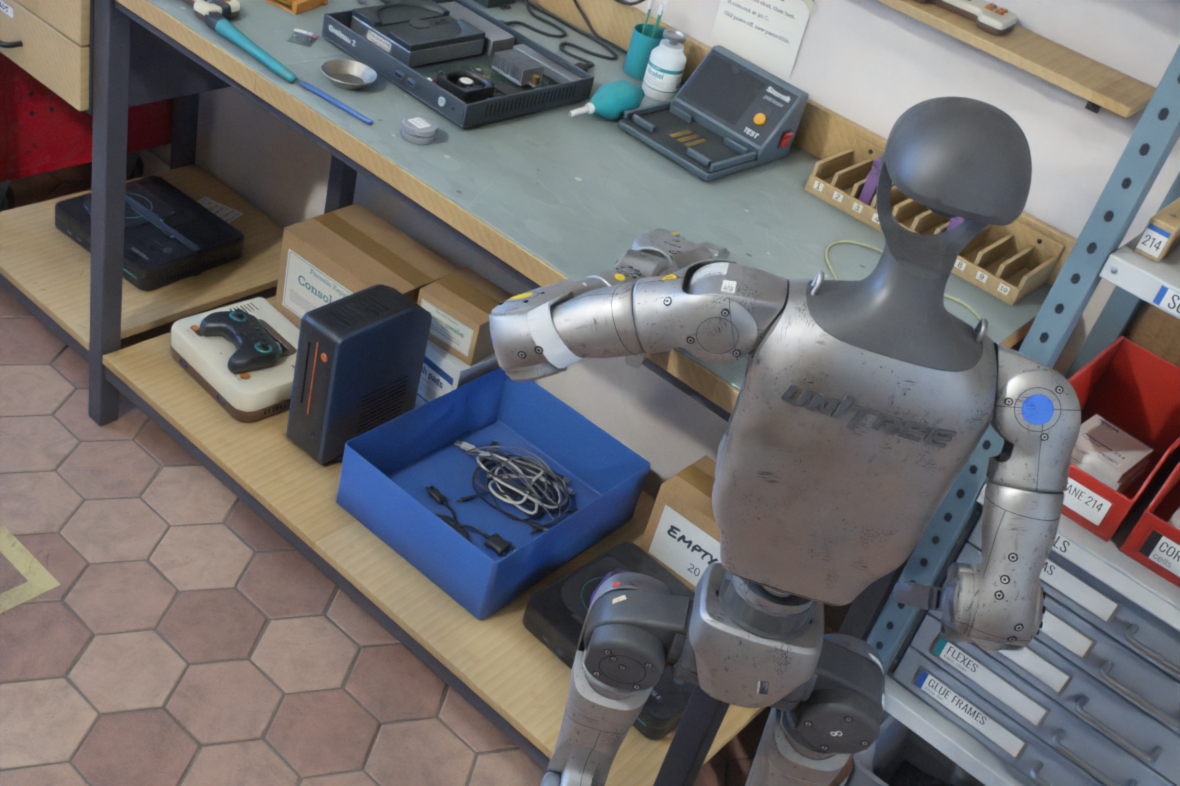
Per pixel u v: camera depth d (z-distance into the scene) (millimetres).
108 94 2067
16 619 2063
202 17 1830
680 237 1526
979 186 990
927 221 1781
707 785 2106
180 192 2757
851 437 1125
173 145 2938
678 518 2148
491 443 2388
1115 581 1473
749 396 1143
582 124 1850
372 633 2204
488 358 2374
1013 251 1783
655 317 1141
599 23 2116
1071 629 1550
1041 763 1638
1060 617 1555
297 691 2075
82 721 1943
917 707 1730
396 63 1788
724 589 1327
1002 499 1135
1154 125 1284
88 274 2544
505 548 2169
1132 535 1476
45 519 2244
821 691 1366
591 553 2229
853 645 1407
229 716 2008
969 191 992
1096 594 1514
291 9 1937
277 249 2764
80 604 2115
